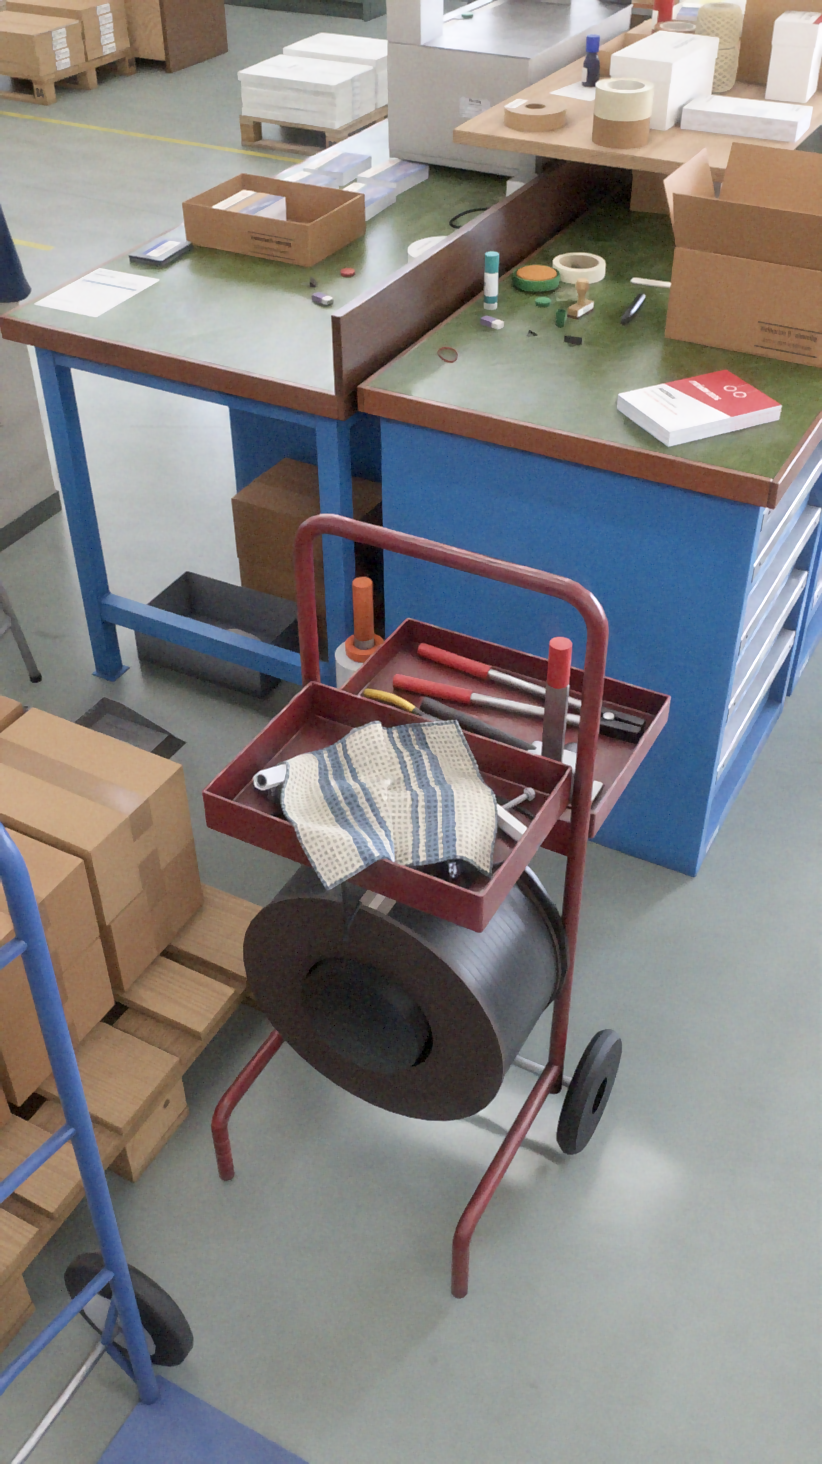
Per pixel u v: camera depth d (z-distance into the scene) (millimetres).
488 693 2011
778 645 2763
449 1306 1925
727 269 2289
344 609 2611
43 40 6740
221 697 3034
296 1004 1912
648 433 2124
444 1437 1785
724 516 2116
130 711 2943
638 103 2546
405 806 1635
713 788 2465
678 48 2691
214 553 3510
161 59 7346
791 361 2325
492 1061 1762
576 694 2008
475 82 3070
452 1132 2149
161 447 3971
